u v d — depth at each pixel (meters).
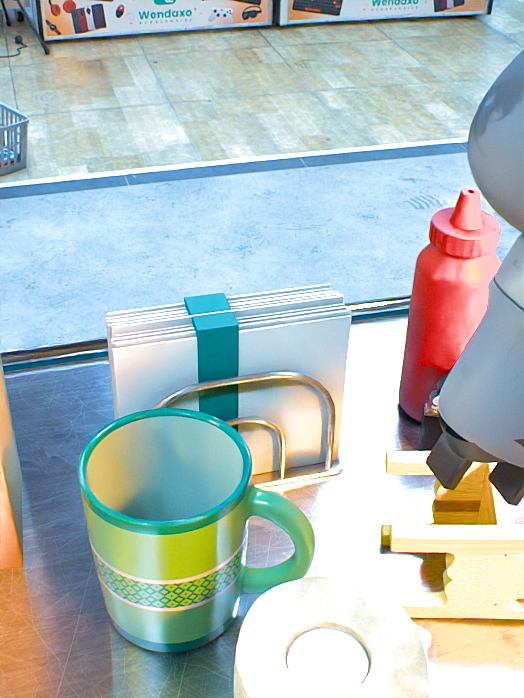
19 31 4.296
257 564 0.579
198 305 0.575
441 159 3.265
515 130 0.304
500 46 4.303
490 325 0.362
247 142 3.331
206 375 0.575
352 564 0.581
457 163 3.243
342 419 0.692
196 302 0.577
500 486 0.410
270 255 2.701
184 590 0.486
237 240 2.765
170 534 0.458
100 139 3.323
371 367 0.744
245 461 0.492
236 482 0.516
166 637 0.512
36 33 3.996
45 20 4.074
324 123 3.490
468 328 0.633
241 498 0.477
